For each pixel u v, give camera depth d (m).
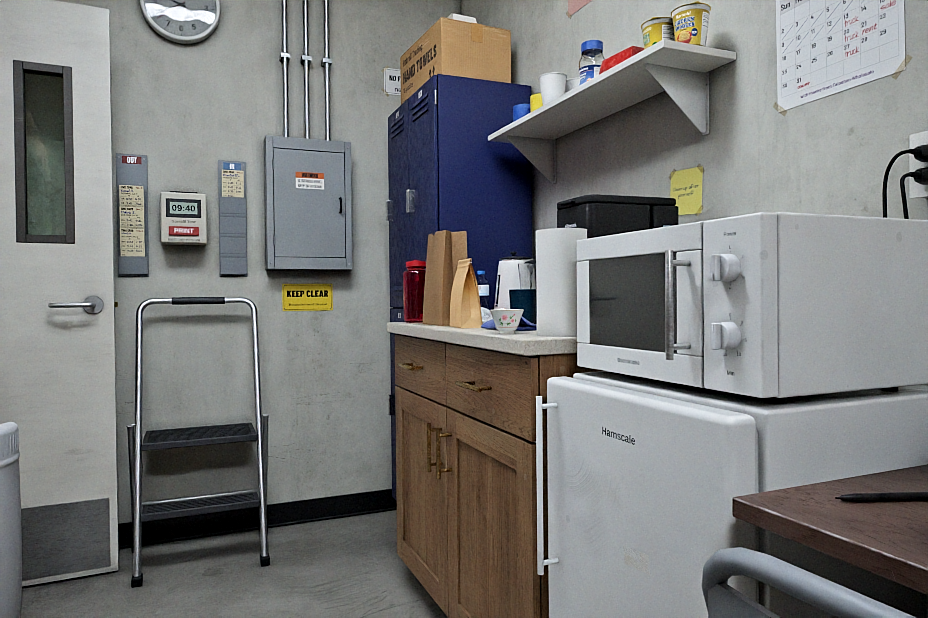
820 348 0.915
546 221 2.398
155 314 2.624
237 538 2.676
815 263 0.910
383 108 2.983
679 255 1.020
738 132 1.551
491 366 1.505
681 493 0.924
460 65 2.434
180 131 2.655
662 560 0.964
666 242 1.047
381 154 2.981
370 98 2.959
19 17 2.210
